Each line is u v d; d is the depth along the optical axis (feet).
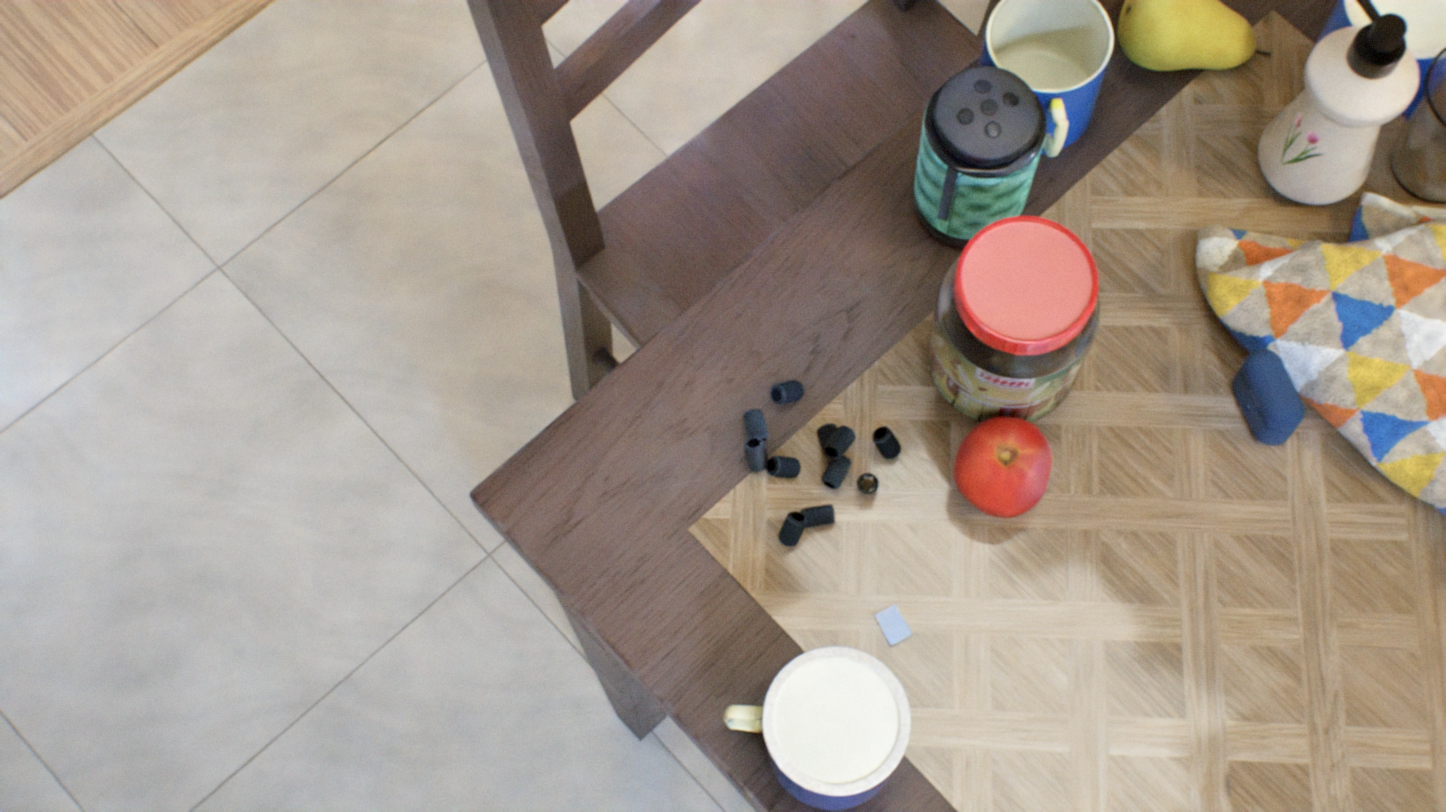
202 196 7.070
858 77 5.539
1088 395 4.165
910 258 4.281
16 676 6.469
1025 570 4.031
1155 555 4.041
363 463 6.718
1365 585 4.020
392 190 7.079
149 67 7.239
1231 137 4.376
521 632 6.509
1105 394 4.165
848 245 4.293
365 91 7.219
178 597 6.557
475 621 6.523
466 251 6.995
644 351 4.206
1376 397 4.012
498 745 6.379
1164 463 4.111
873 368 4.187
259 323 6.899
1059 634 3.984
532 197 7.069
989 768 3.890
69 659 6.487
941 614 3.998
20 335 6.884
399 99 7.208
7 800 6.333
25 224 7.031
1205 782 3.881
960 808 3.863
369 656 6.484
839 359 4.199
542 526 4.070
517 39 4.383
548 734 6.391
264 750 6.379
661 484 4.101
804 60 5.559
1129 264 4.270
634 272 5.331
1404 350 4.025
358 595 6.556
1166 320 4.224
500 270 6.969
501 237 7.014
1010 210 4.126
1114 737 3.911
